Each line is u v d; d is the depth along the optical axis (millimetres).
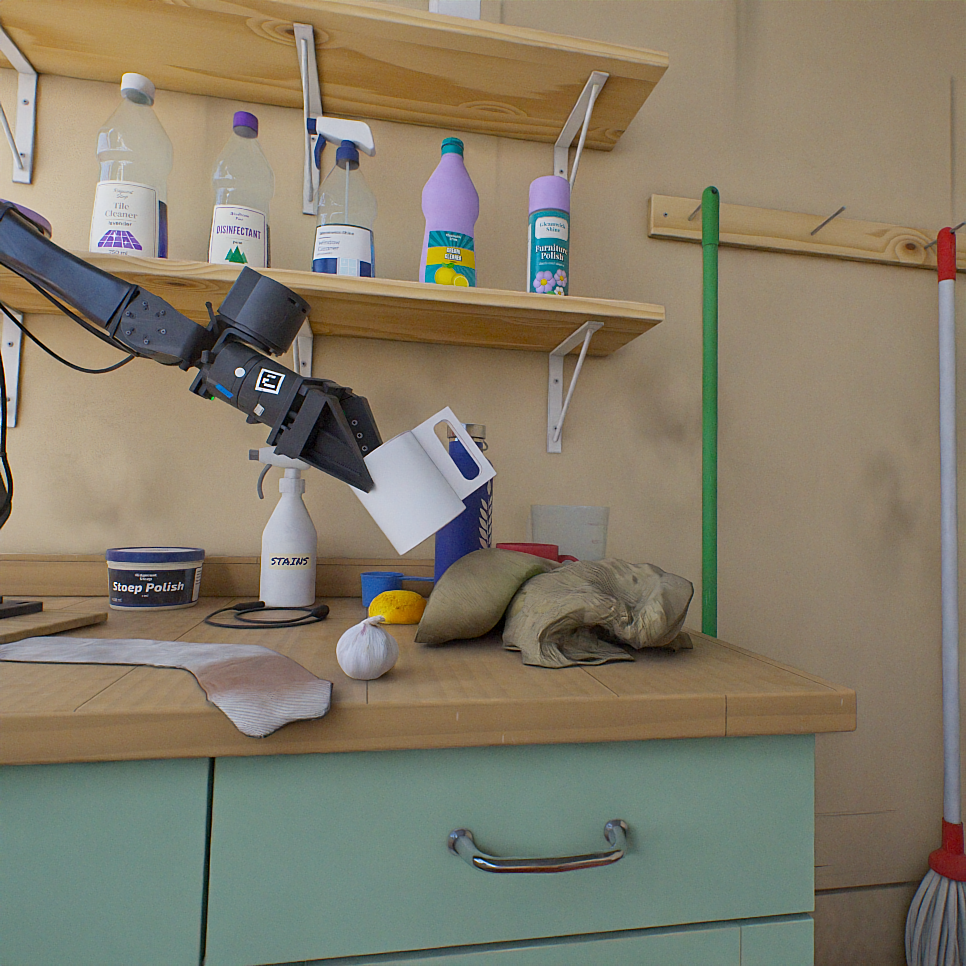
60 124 944
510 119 1016
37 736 412
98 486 934
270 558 856
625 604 600
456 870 492
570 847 509
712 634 987
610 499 1078
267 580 857
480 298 824
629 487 1085
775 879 540
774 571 1129
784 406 1145
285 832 470
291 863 470
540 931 502
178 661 533
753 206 1150
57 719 414
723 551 1112
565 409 1004
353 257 874
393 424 1016
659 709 490
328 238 874
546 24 1091
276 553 854
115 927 447
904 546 1180
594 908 511
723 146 1144
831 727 517
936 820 1169
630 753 521
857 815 1140
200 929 457
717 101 1145
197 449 961
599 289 1089
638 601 640
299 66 907
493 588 636
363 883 479
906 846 1156
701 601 1101
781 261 1156
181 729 428
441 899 489
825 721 516
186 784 459
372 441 693
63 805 444
